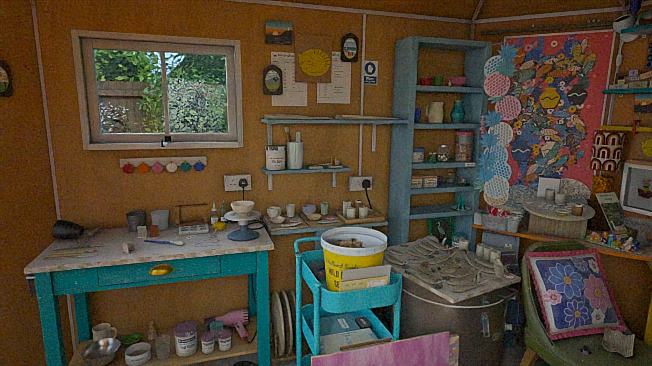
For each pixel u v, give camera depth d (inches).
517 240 98.20
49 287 62.24
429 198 103.64
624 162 85.38
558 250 72.89
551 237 81.67
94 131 77.83
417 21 93.48
